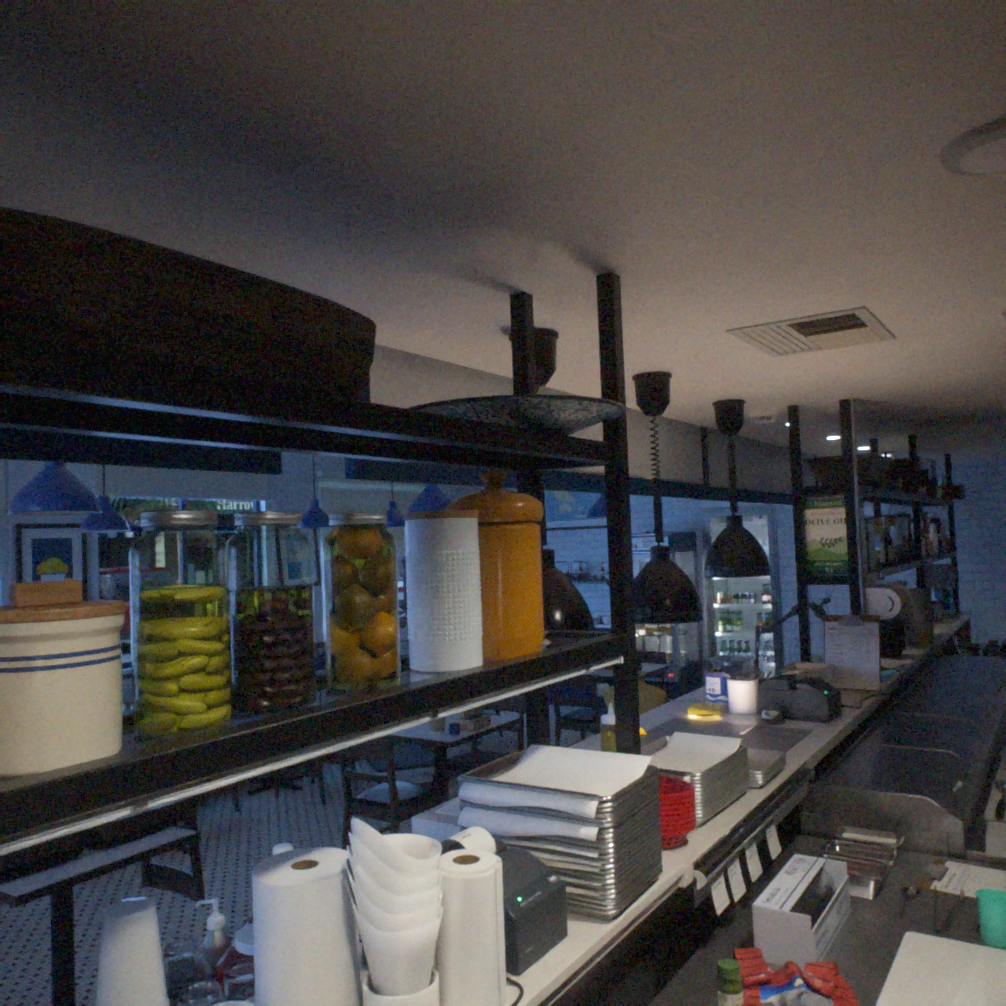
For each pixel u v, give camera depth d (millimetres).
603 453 1738
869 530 4210
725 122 1179
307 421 1067
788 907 1826
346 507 8601
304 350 1082
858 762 2814
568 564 9904
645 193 1413
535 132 1188
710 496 4791
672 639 8490
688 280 1905
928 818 2417
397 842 1259
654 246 1673
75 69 993
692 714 3230
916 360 2921
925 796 2430
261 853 5176
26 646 846
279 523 1137
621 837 1528
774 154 1285
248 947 1499
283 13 903
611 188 1388
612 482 1812
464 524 1446
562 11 918
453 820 2125
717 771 2076
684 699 3578
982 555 7604
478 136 1193
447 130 1172
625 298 2030
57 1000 3151
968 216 1574
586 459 1695
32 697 843
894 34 984
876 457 4027
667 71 1044
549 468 1898
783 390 3439
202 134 1158
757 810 2159
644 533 9388
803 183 1396
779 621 5435
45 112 1086
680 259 1758
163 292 905
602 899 1503
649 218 1525
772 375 3100
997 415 4490
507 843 1604
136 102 1070
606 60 1015
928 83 1096
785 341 2539
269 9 896
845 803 2539
